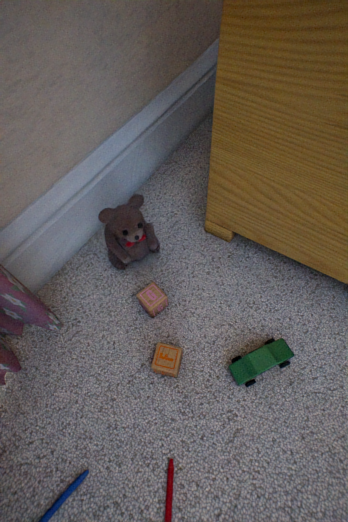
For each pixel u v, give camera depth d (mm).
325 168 348
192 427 421
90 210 563
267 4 276
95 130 503
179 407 435
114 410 438
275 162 380
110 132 536
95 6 417
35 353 488
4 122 375
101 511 384
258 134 364
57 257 548
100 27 431
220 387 446
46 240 504
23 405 449
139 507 382
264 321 494
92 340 494
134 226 457
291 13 271
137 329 499
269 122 345
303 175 371
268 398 435
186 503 381
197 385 449
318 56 278
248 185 436
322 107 303
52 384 462
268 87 317
